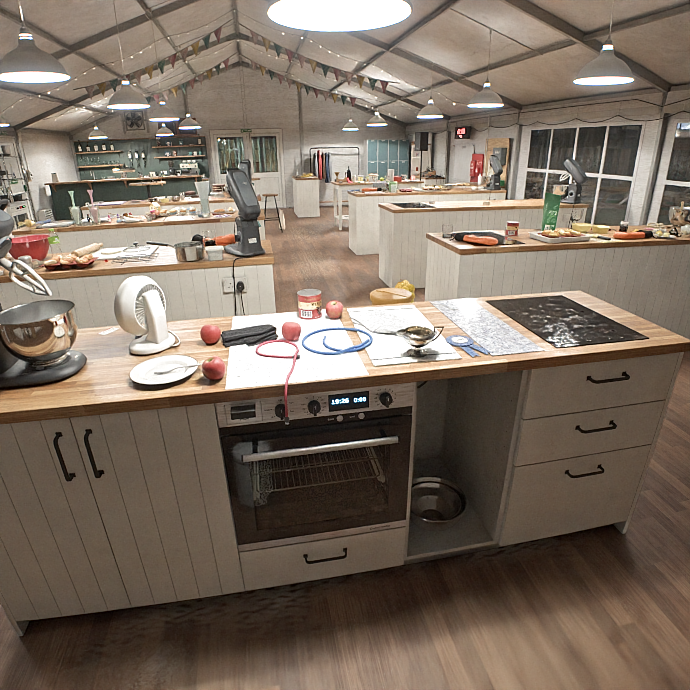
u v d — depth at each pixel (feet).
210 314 9.544
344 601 5.457
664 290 11.320
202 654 4.851
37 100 24.836
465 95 25.763
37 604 4.832
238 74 37.889
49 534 4.500
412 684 4.538
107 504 4.486
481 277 10.209
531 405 4.999
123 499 4.506
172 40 24.644
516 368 4.701
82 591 4.870
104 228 14.379
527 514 5.697
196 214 14.855
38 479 4.235
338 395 4.477
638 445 5.602
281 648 4.918
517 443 5.228
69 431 4.104
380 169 41.496
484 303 6.378
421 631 5.076
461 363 4.626
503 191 23.321
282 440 4.568
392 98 33.298
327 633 5.078
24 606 4.812
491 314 5.931
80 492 4.375
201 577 5.097
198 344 5.192
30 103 24.751
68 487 4.329
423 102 31.189
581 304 6.289
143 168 38.977
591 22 13.023
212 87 37.902
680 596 5.314
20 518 4.365
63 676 4.583
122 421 4.164
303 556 5.244
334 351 4.943
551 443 5.286
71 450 4.182
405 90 29.516
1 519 4.330
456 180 33.089
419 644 4.935
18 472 4.167
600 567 5.782
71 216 33.196
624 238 10.703
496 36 16.367
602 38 13.722
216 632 5.092
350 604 5.418
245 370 4.552
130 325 4.775
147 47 23.960
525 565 5.868
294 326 5.130
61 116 30.679
